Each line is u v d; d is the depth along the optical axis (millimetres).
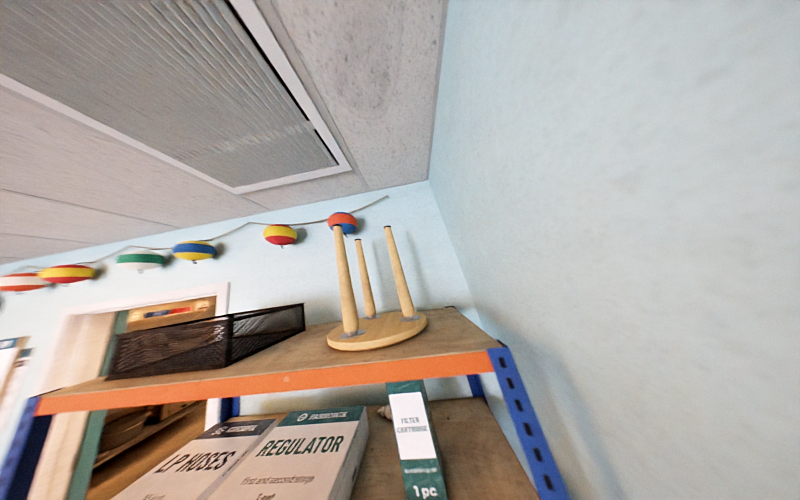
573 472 312
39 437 335
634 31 111
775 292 90
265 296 755
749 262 95
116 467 1568
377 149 587
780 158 80
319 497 285
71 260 983
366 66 361
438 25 317
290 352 383
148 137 439
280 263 794
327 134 497
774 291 90
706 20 88
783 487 104
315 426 439
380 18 299
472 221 444
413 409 347
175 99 365
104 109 369
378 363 271
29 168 474
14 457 303
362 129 504
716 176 97
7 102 335
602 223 158
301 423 456
